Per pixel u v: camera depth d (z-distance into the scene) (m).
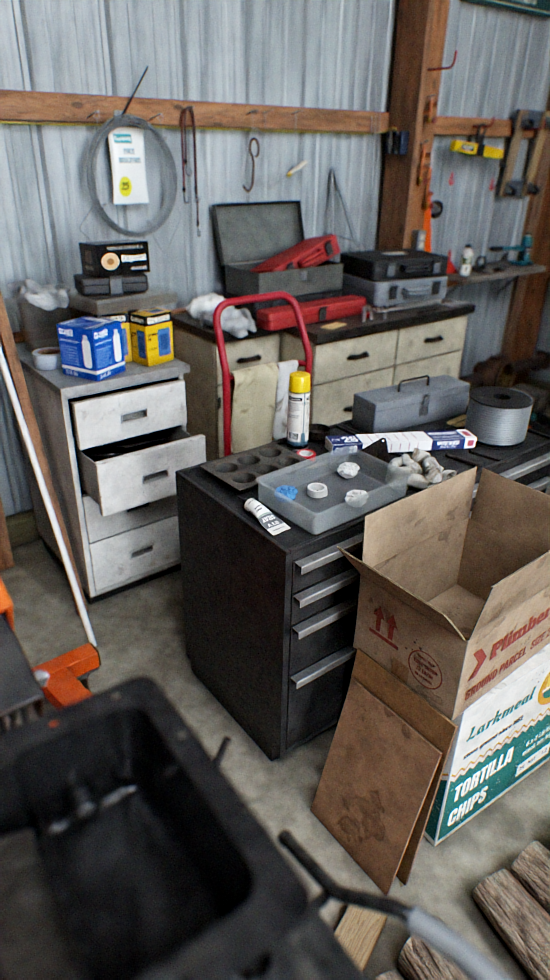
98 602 2.488
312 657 1.679
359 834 1.580
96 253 2.092
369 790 1.549
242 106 2.664
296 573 1.502
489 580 1.720
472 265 4.018
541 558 1.287
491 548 1.682
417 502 1.527
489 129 3.589
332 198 3.109
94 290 2.131
